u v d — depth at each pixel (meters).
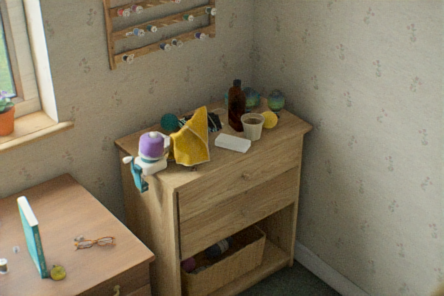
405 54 2.247
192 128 2.375
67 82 2.380
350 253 2.863
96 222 2.279
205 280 2.836
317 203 2.924
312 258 3.077
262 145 2.572
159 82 2.652
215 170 2.439
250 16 2.809
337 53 2.502
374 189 2.602
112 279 2.064
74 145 2.524
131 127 2.664
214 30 2.669
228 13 2.722
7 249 2.165
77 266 2.096
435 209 2.385
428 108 2.250
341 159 2.695
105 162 2.659
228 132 2.654
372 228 2.692
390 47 2.288
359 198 2.691
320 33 2.536
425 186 2.384
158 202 2.515
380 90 2.394
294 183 2.842
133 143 2.590
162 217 2.534
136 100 2.618
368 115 2.486
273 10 2.706
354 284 2.910
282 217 3.047
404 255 2.598
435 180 2.337
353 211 2.749
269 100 2.686
